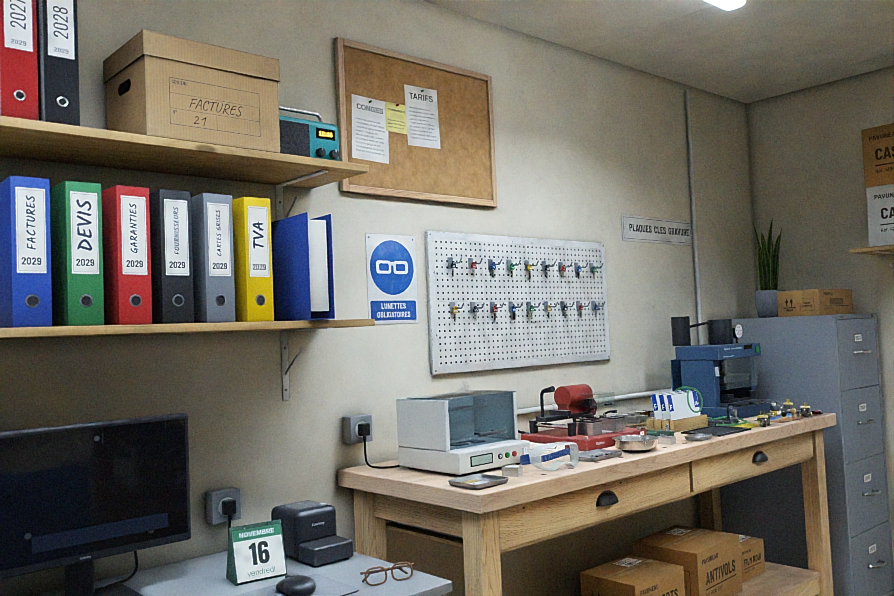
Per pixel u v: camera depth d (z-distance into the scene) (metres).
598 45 3.417
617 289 3.547
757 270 4.388
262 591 1.861
